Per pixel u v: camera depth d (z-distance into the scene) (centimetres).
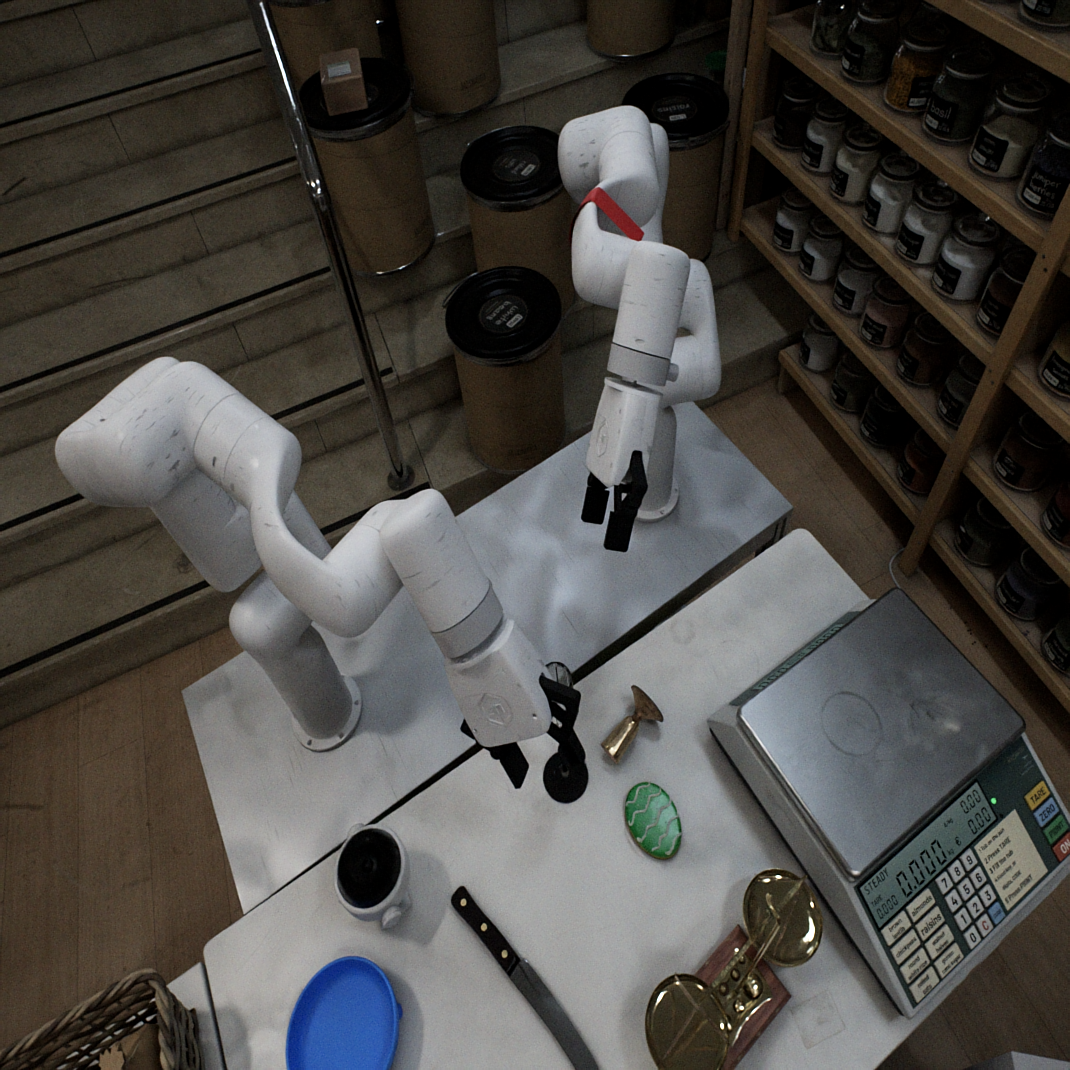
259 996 97.1
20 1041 84.4
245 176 233.8
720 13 266.6
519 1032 92.6
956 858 91.2
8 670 206.2
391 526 69.1
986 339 172.7
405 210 219.2
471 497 241.1
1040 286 150.9
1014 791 94.6
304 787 119.6
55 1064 89.2
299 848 114.3
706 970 91.8
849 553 226.8
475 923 98.2
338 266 177.7
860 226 199.8
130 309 231.5
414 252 229.0
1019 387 165.6
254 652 101.5
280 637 102.1
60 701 220.1
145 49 247.9
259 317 233.9
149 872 191.2
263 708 127.9
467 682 75.4
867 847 88.3
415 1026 93.9
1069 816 95.2
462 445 239.0
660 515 142.3
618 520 87.0
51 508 213.1
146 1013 92.0
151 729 213.3
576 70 255.8
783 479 244.4
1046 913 170.0
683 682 116.5
